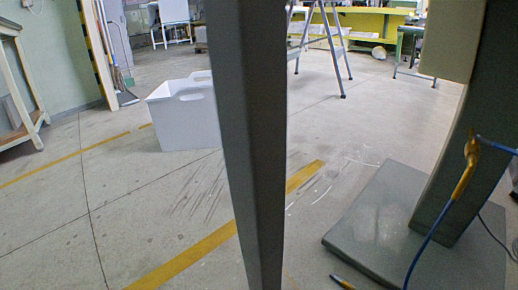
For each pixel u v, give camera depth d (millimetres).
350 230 509
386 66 2569
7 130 953
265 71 129
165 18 6223
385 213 542
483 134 297
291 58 1831
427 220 438
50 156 994
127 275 460
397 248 444
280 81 141
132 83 2240
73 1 1281
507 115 255
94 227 590
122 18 3250
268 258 231
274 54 129
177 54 4730
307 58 3071
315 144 973
